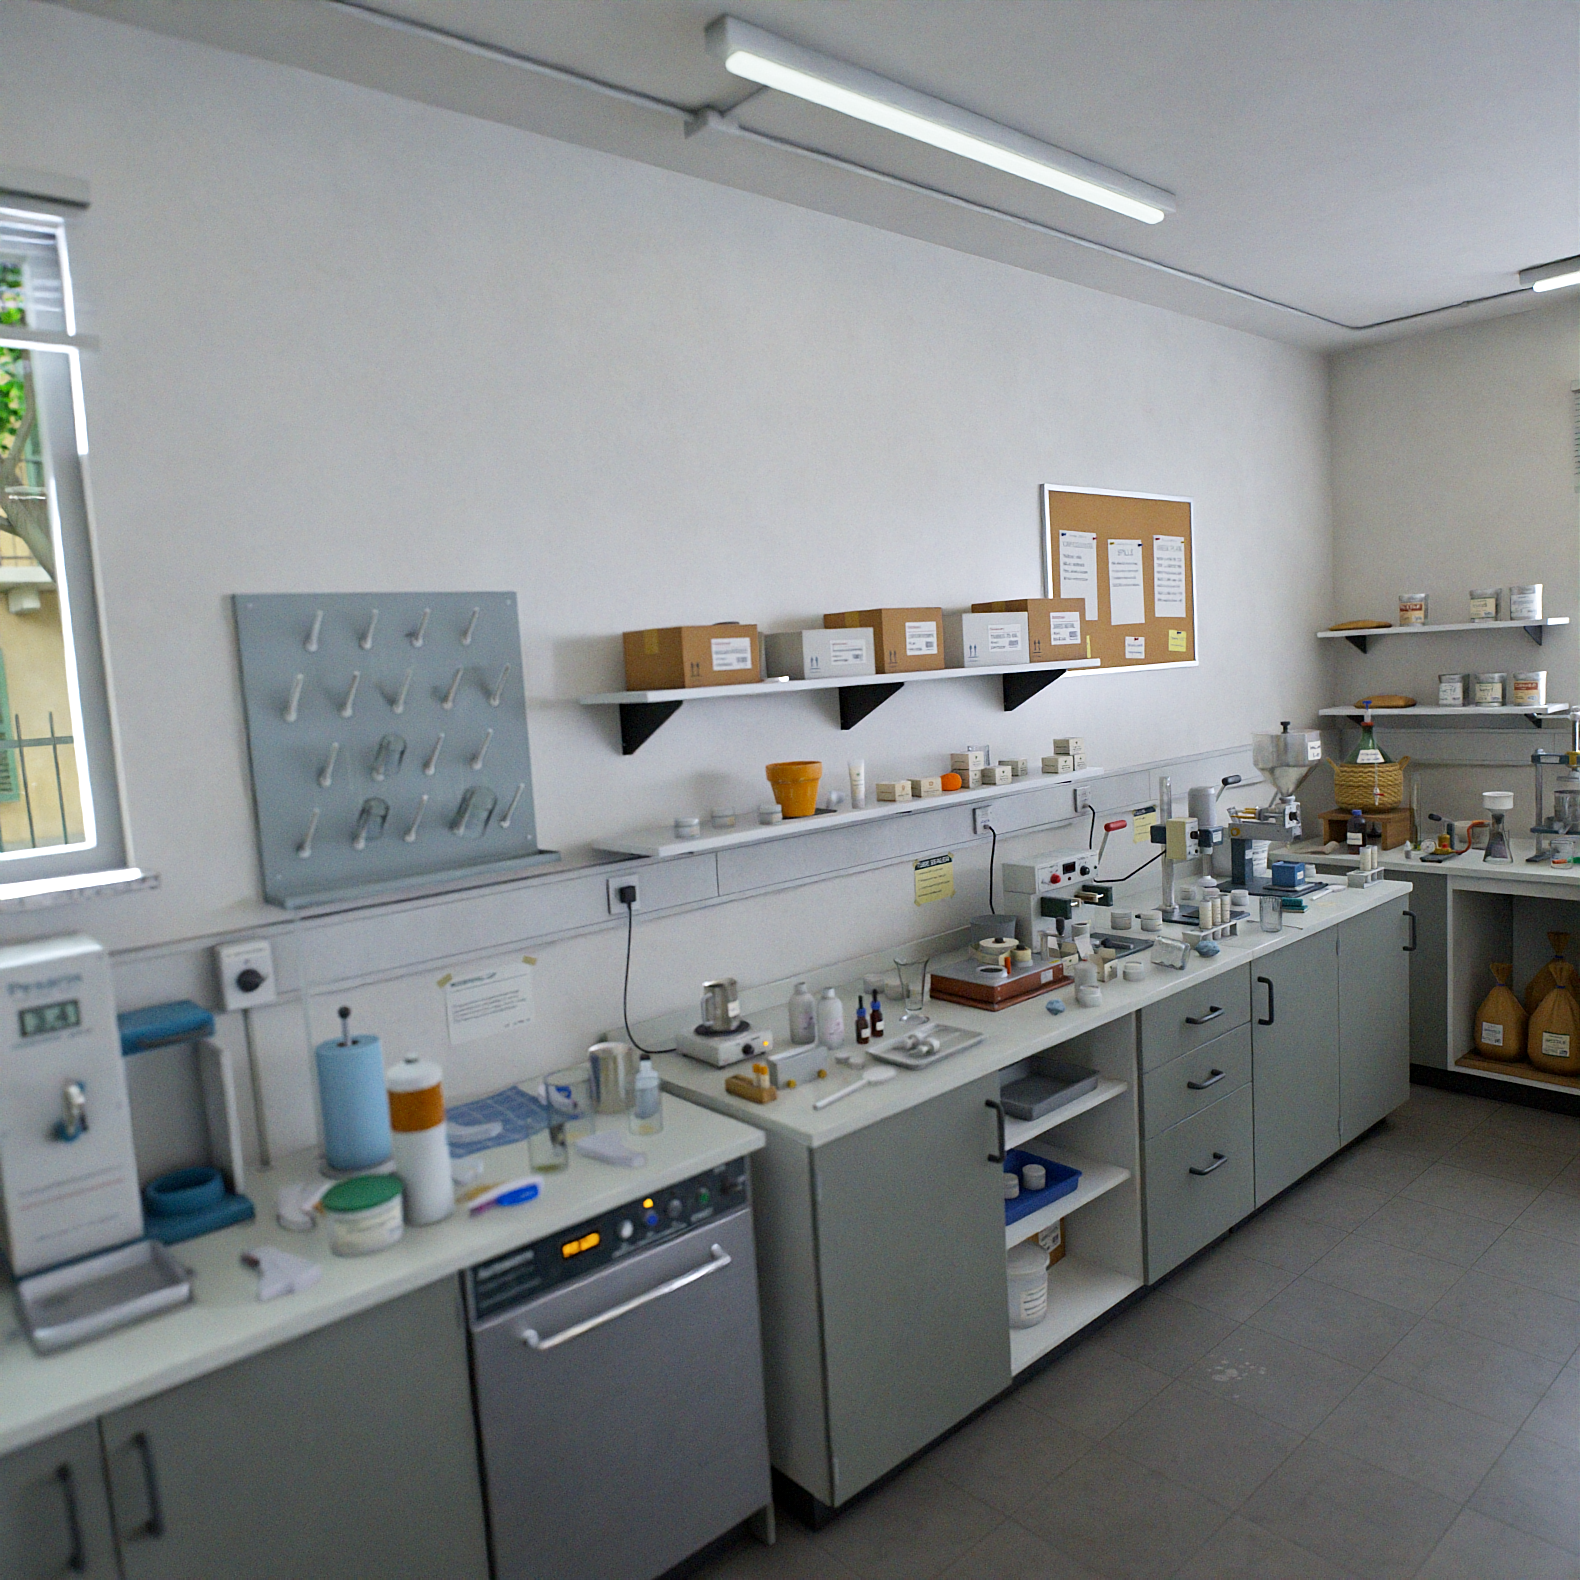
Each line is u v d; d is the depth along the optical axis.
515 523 2.652
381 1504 1.850
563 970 2.774
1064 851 3.671
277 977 2.298
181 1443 1.651
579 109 2.549
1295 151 2.997
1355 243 3.740
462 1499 1.942
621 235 2.809
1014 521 3.825
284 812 2.319
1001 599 3.794
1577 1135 4.112
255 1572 1.723
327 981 2.363
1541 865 4.336
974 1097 2.627
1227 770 4.695
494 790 2.617
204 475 2.220
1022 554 3.858
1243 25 2.358
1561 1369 2.828
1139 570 4.290
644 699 2.578
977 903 3.767
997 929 3.439
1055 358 3.940
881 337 3.396
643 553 2.882
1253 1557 2.313
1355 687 5.343
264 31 2.161
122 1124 1.913
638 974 2.915
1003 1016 2.951
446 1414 1.919
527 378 2.659
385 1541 1.856
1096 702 4.161
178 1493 1.650
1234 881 4.305
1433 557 5.035
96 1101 1.887
